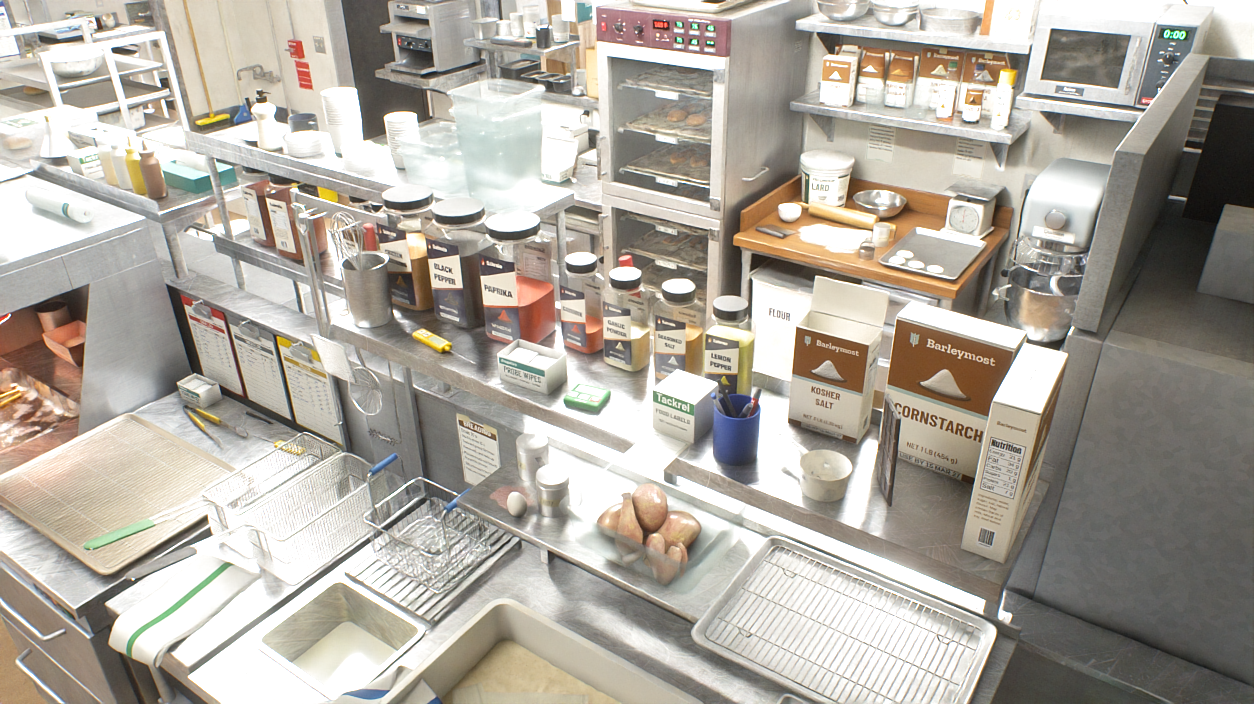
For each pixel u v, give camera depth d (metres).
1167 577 1.567
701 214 4.157
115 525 2.477
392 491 2.604
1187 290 1.621
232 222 4.281
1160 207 1.888
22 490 2.582
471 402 2.355
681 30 3.822
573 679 2.149
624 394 1.800
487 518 1.957
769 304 4.243
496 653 2.214
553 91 5.419
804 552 1.813
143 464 2.715
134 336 2.918
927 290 3.737
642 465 1.597
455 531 2.414
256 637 2.135
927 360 1.492
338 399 2.616
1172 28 3.152
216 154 2.764
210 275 3.533
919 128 3.966
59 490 2.580
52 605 2.375
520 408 1.815
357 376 2.579
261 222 2.901
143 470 2.689
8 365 3.258
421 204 2.024
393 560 2.329
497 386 1.834
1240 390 1.377
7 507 2.514
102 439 2.793
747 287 4.307
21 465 2.682
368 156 2.524
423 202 2.028
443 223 1.942
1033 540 1.687
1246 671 1.556
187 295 2.955
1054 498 1.627
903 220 4.304
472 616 2.187
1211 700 1.528
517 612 2.186
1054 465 1.525
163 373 3.035
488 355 1.942
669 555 1.784
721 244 4.194
